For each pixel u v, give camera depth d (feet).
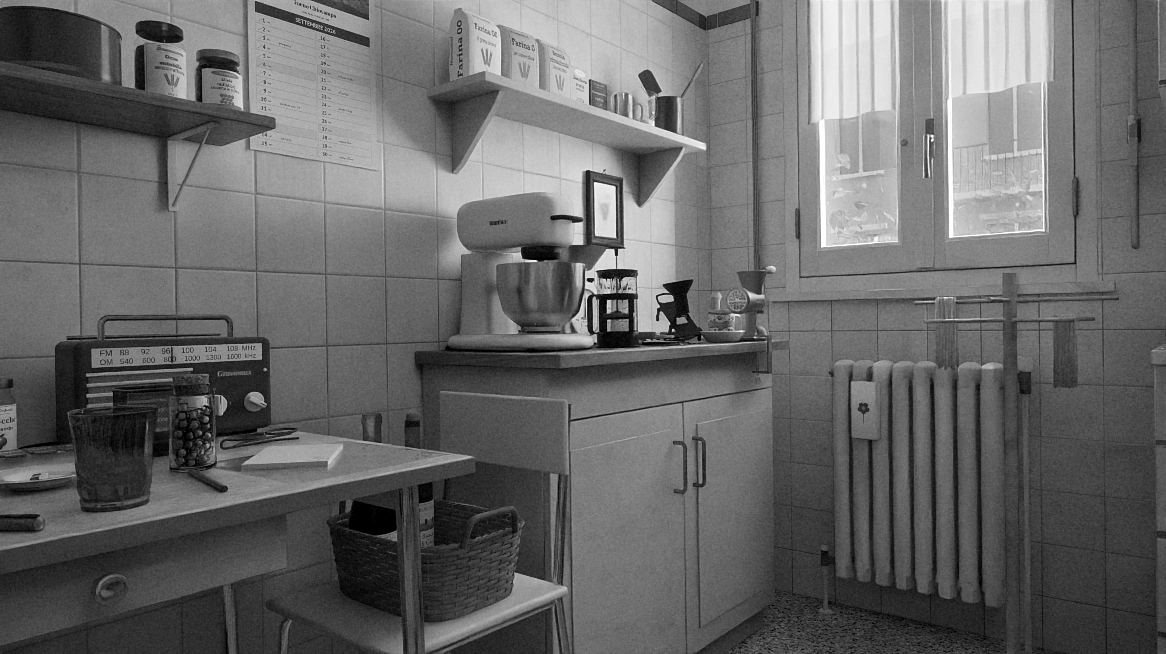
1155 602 6.623
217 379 4.187
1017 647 6.409
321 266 5.281
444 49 6.141
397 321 5.768
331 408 5.333
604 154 7.741
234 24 4.824
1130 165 6.523
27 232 3.975
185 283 4.583
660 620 6.094
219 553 2.701
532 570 5.225
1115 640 6.807
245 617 4.850
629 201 8.066
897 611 7.984
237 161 4.833
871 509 7.802
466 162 6.153
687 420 6.452
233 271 4.808
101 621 4.225
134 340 3.895
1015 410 6.396
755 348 7.060
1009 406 6.408
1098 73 6.823
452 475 3.394
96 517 2.462
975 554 7.075
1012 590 6.414
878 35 7.918
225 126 4.266
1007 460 6.426
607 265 7.766
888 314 7.996
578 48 7.437
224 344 4.216
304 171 5.188
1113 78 6.755
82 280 4.167
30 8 3.533
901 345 7.919
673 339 6.618
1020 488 7.257
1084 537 6.941
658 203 8.486
